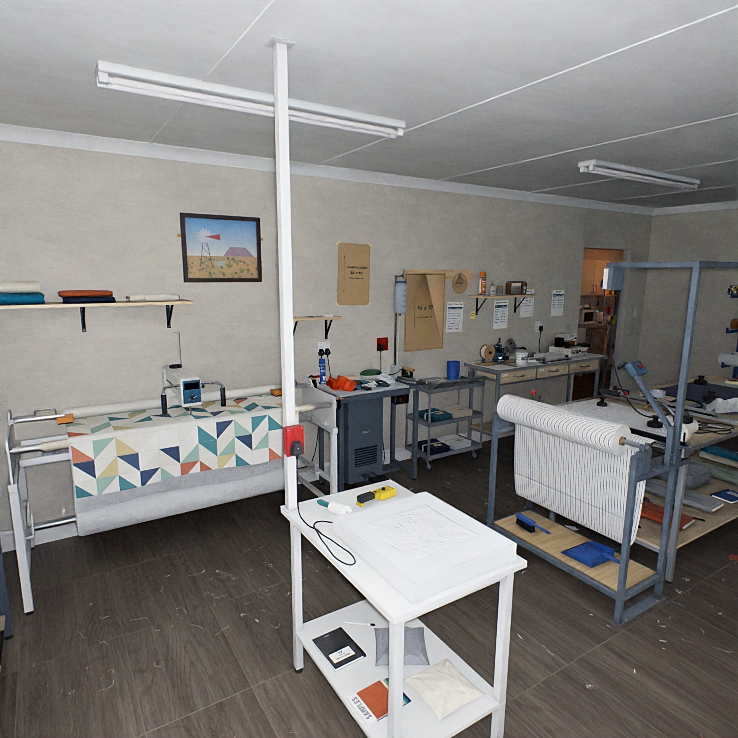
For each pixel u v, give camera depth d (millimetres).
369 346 4625
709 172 4196
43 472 3403
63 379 3378
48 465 3412
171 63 2068
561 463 3143
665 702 2210
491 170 4183
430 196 4718
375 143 3311
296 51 1946
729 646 2546
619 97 2426
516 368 4998
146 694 2231
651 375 6863
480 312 5290
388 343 4732
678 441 2702
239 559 3279
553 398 6159
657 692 2262
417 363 4953
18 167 3073
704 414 3278
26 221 3136
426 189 4682
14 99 2521
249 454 3265
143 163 3424
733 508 3599
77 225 3281
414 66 2079
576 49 1909
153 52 1964
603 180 4583
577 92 2363
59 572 3124
